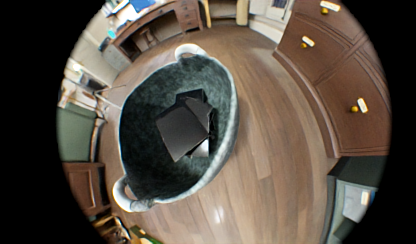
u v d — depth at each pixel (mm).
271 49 583
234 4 715
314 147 278
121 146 119
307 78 319
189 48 142
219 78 240
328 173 205
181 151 206
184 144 217
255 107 366
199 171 239
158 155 258
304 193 207
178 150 206
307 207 169
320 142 281
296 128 321
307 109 350
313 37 147
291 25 209
